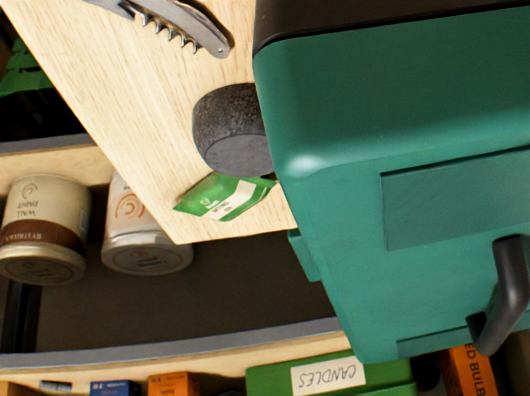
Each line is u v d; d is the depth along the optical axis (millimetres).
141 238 855
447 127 170
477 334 347
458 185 191
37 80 1014
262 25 190
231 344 703
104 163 930
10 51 1179
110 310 1056
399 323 336
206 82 358
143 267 926
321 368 770
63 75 322
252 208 505
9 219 849
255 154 372
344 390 752
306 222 193
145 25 297
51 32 294
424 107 172
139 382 744
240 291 1119
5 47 1164
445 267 266
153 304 1078
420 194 189
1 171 881
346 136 164
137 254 881
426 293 295
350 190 180
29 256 814
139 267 923
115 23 302
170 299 1090
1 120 1331
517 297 243
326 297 1129
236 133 350
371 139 165
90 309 1051
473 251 256
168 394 700
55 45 302
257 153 371
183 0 302
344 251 220
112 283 1095
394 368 776
